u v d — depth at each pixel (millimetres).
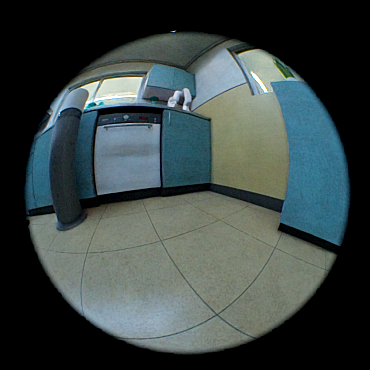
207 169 1097
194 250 320
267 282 136
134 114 617
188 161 956
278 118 381
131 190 852
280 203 526
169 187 988
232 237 374
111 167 649
